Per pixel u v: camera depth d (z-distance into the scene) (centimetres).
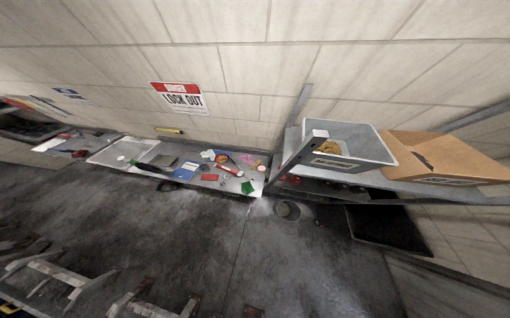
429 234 79.4
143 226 143.7
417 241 81.1
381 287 106.0
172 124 97.2
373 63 36.4
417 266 97.0
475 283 72.3
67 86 77.1
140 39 42.8
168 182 178.4
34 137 135.9
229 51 40.9
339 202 96.9
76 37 46.6
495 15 25.2
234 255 123.2
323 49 35.6
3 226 146.7
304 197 116.1
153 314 86.2
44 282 96.8
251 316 95.8
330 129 53.0
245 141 100.0
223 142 110.3
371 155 40.5
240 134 91.0
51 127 142.2
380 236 102.4
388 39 31.2
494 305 65.7
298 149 29.4
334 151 48.1
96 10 37.5
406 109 47.7
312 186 81.3
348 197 75.5
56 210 159.1
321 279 110.1
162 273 114.9
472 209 66.5
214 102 64.8
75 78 68.6
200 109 72.3
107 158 132.6
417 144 52.1
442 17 26.6
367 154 42.2
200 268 116.9
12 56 62.3
